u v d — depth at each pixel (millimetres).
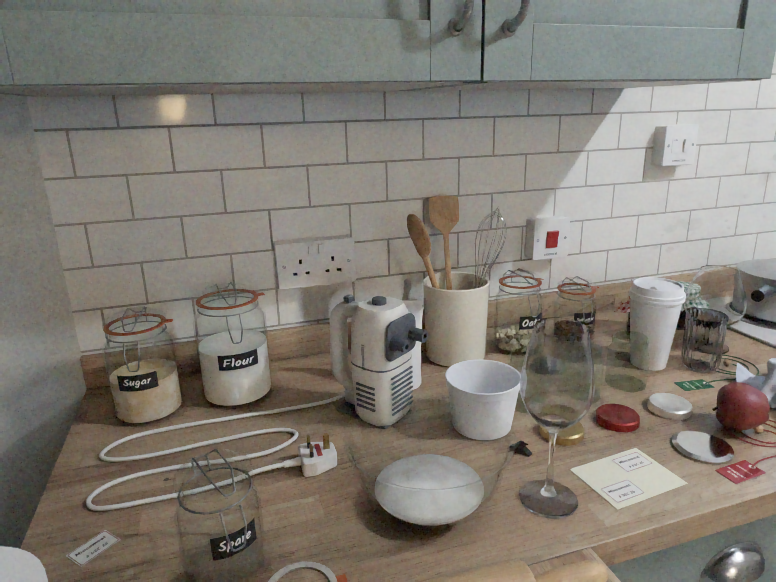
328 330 1095
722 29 814
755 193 1364
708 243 1363
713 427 825
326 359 1079
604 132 1182
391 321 795
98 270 949
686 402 871
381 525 647
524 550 606
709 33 809
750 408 778
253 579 576
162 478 739
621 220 1261
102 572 589
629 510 661
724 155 1301
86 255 936
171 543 627
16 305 924
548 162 1161
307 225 1039
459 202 1123
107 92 765
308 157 1005
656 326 967
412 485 650
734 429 807
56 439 1007
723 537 717
